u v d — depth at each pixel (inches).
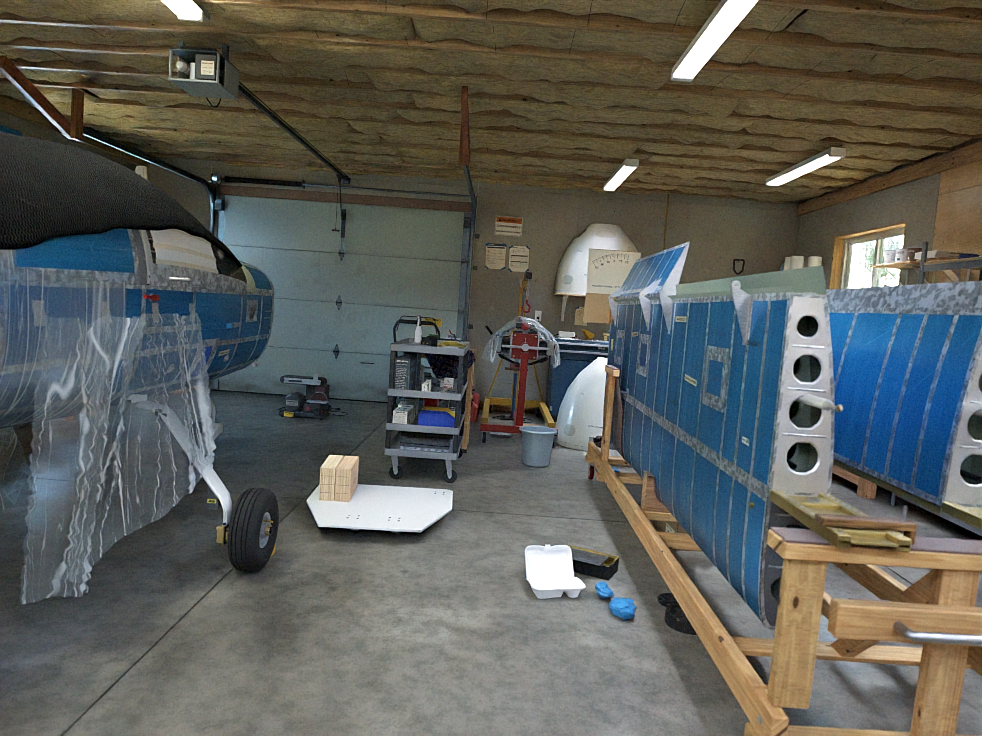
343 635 90.47
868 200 237.17
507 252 294.14
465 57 148.18
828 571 127.94
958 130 171.51
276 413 253.55
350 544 124.30
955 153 189.29
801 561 60.72
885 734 64.63
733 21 112.65
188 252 112.73
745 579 79.02
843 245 260.02
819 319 71.90
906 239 212.88
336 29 136.85
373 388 297.32
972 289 75.85
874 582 99.91
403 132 214.17
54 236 79.33
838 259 260.48
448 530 136.11
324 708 73.97
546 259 294.35
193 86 148.87
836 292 107.33
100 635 85.43
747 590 78.55
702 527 95.88
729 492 85.42
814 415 77.34
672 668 88.03
